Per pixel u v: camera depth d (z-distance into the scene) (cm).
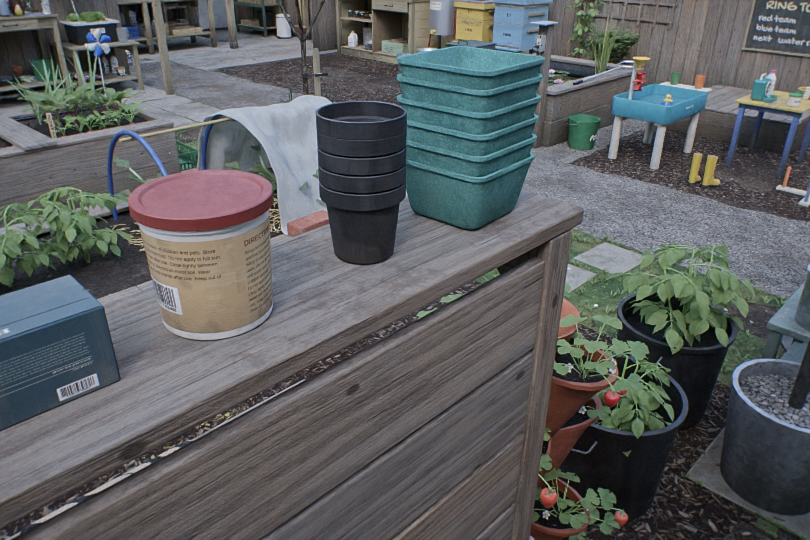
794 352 257.8
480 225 67.8
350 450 57.6
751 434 199.3
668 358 224.3
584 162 523.4
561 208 74.0
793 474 195.5
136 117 451.7
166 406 42.4
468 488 77.2
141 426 40.7
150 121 429.4
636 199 450.7
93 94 442.3
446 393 66.3
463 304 63.5
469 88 60.4
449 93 61.9
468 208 65.9
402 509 67.6
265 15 1130.7
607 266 358.3
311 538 57.7
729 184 480.6
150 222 44.4
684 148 549.5
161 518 44.4
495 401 74.8
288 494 53.4
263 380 46.5
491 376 72.1
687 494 212.5
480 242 65.6
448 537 77.6
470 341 66.4
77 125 410.3
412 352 59.6
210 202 46.8
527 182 479.5
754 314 314.6
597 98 592.7
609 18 742.0
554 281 74.8
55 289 43.9
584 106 580.5
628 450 185.4
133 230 278.7
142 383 44.5
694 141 581.2
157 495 43.5
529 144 68.6
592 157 534.2
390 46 909.7
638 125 628.2
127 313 52.7
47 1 651.8
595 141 577.5
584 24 759.7
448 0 823.3
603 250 376.5
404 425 62.6
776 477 198.5
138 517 43.0
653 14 706.6
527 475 88.0
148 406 42.4
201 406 43.2
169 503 44.5
